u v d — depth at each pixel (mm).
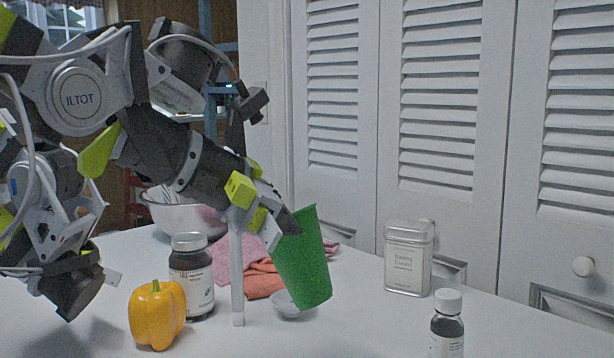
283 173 1387
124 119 411
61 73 356
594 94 791
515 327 736
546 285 880
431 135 1045
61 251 561
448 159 1009
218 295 862
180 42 448
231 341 708
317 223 574
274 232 434
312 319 770
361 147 1176
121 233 1226
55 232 527
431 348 586
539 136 852
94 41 375
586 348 676
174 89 442
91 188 588
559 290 865
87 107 373
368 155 1162
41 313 804
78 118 369
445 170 1025
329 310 799
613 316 812
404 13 1038
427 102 1019
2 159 523
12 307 827
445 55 972
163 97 450
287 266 558
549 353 665
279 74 1337
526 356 659
